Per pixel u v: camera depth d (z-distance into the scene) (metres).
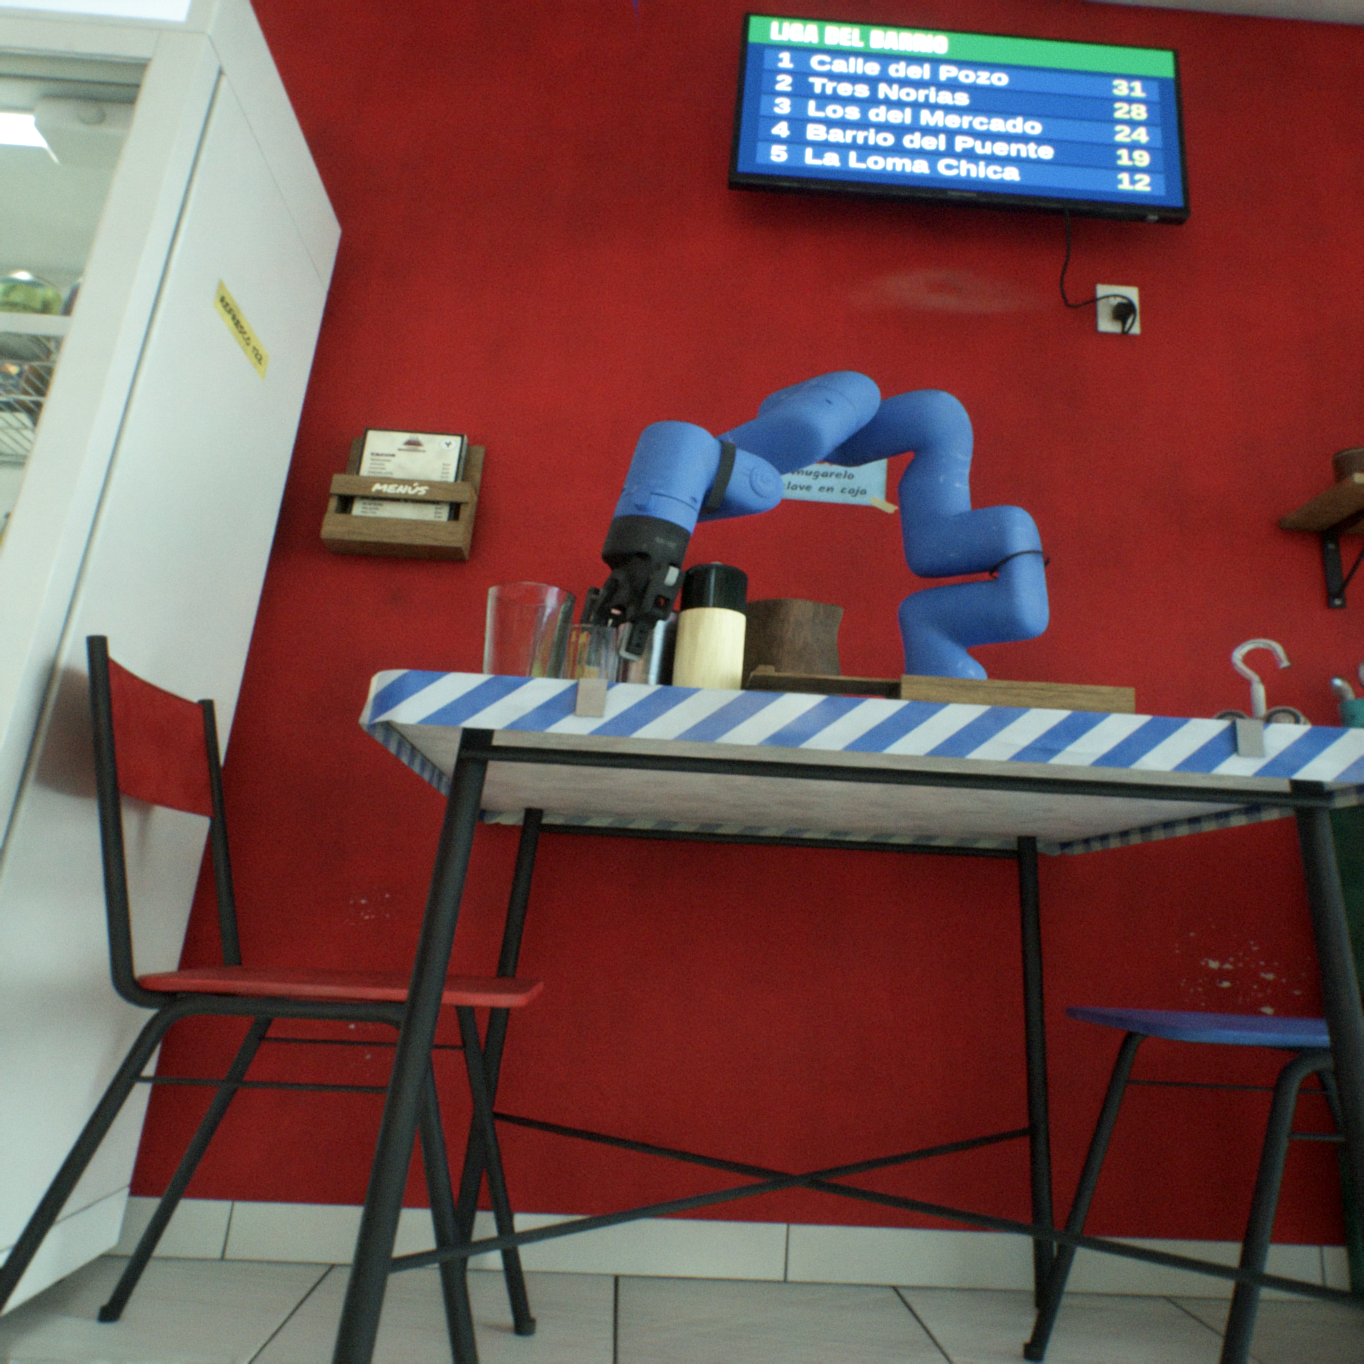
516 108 2.021
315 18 2.059
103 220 1.202
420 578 1.725
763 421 1.222
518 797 1.405
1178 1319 1.379
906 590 1.766
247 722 1.638
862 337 1.910
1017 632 1.324
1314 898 0.890
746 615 1.108
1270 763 0.852
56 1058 1.176
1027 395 1.892
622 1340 1.211
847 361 1.893
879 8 2.147
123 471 1.194
